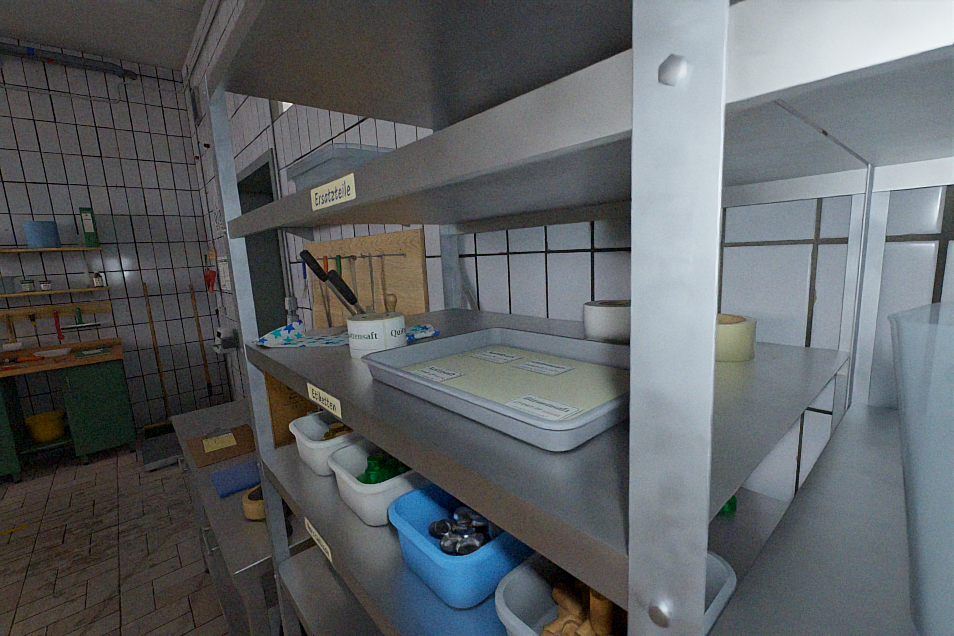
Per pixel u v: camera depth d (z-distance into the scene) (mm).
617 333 661
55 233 3363
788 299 625
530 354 616
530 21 609
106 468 3309
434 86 829
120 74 3614
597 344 562
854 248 544
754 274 654
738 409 392
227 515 1188
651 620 205
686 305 170
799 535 321
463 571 467
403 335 681
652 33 165
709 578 448
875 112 279
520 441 349
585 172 454
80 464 3400
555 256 942
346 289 1170
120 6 2926
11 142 3289
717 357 547
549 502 263
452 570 468
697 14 152
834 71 129
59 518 2667
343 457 740
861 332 551
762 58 142
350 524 647
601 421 347
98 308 3702
